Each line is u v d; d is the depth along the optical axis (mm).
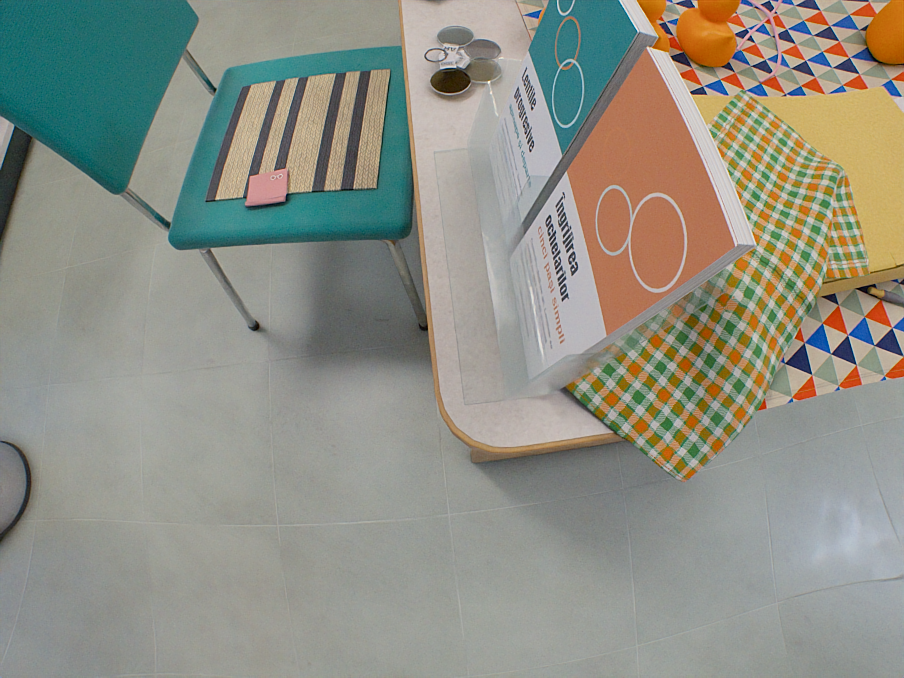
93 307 1188
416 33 460
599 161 221
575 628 925
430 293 368
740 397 312
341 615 948
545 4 474
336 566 983
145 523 1007
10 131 1308
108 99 515
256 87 791
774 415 1047
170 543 993
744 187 334
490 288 368
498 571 973
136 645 912
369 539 1001
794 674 856
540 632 927
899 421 1021
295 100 773
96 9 489
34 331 1173
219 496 1030
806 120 362
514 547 988
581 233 247
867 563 919
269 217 704
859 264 312
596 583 955
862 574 913
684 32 428
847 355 341
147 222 1264
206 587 962
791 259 302
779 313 307
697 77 437
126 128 555
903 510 953
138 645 912
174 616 937
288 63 812
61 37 449
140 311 1177
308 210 704
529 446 333
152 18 576
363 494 1030
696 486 1008
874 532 940
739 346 310
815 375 337
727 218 142
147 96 588
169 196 1288
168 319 1166
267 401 1096
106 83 508
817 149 351
